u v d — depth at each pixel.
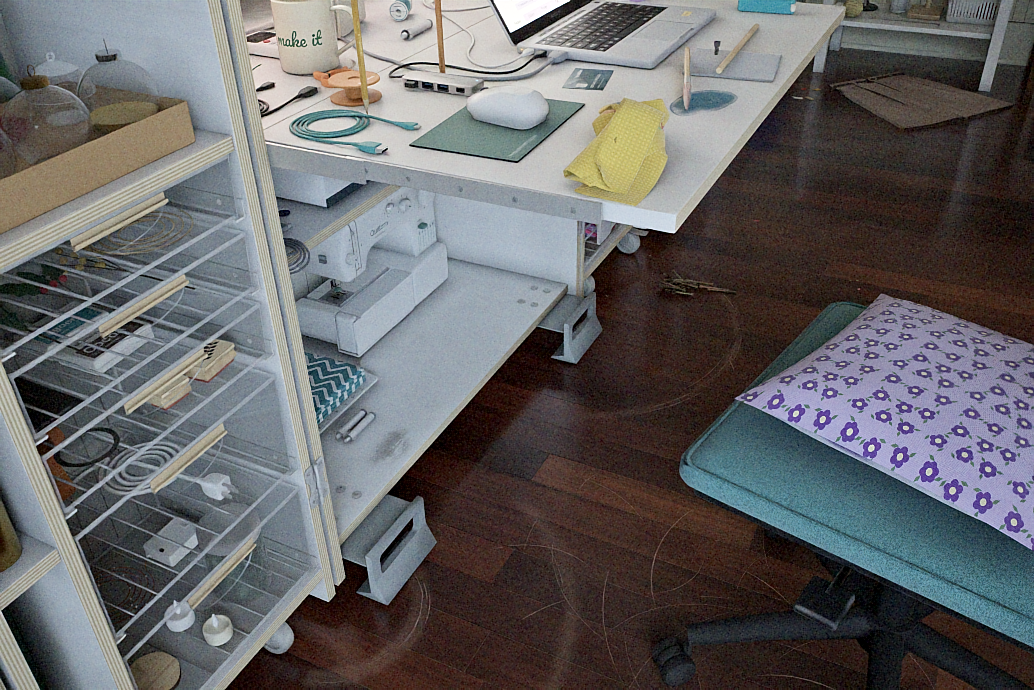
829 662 1.344
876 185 2.745
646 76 1.231
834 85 3.489
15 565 0.899
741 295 2.227
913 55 3.826
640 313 2.168
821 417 1.013
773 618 1.269
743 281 2.283
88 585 0.964
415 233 1.973
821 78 3.601
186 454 1.062
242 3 1.540
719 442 1.070
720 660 1.352
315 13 1.227
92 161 0.876
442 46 1.235
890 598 1.209
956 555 0.912
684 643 1.304
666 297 2.227
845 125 3.167
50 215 0.840
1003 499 0.894
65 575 0.943
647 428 1.808
